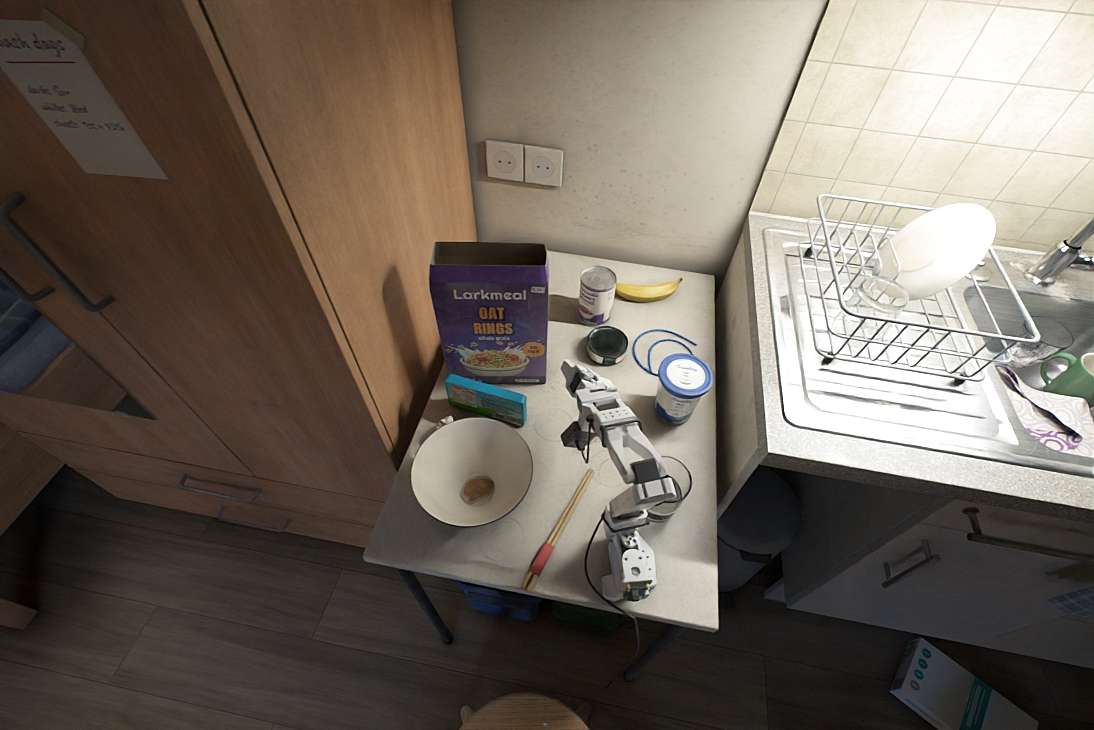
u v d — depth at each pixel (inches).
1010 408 31.29
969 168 37.31
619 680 52.59
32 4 16.15
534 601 46.25
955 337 35.26
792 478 55.86
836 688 52.98
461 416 37.25
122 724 48.57
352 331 28.67
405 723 49.56
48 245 25.42
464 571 30.46
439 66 34.33
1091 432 36.80
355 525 51.40
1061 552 30.10
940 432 29.96
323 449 38.48
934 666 52.63
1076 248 37.21
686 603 29.88
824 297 35.88
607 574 30.71
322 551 59.38
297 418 35.26
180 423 39.52
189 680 50.98
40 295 27.64
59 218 23.72
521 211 47.61
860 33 32.27
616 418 27.31
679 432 37.20
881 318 28.91
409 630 54.63
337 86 23.50
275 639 53.56
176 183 20.80
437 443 32.61
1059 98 33.04
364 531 52.41
